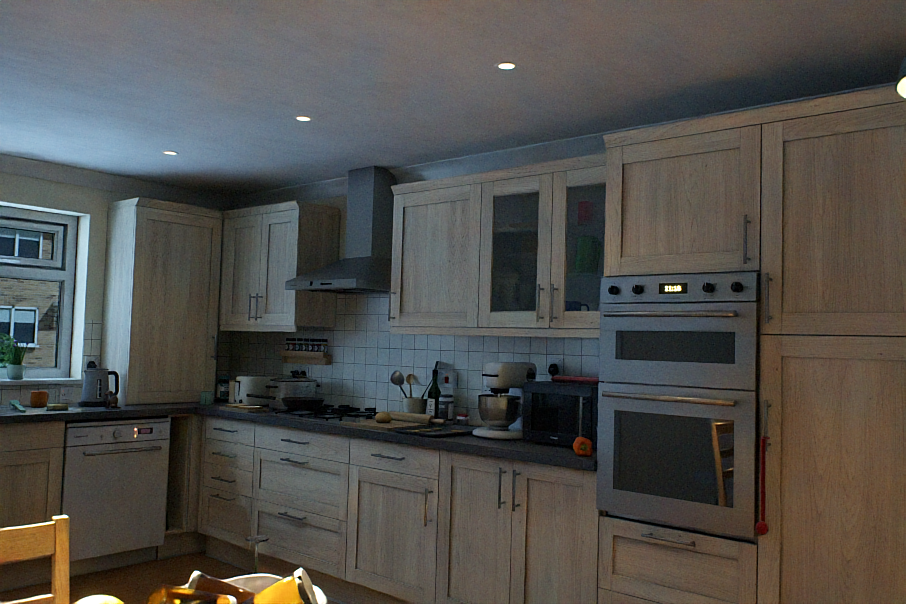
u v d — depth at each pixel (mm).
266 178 4934
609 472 2954
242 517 4493
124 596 4017
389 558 3719
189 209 5014
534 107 3304
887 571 2367
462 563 3431
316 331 5037
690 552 2768
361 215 4526
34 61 2920
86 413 4271
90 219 4918
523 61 2773
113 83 3150
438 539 3518
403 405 4289
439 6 2341
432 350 4378
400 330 4102
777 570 2566
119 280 4842
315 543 4070
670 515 2788
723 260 2743
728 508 2656
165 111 3522
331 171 4674
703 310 2752
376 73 2942
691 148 2844
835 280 2509
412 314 4046
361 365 4746
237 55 2797
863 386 2439
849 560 2437
